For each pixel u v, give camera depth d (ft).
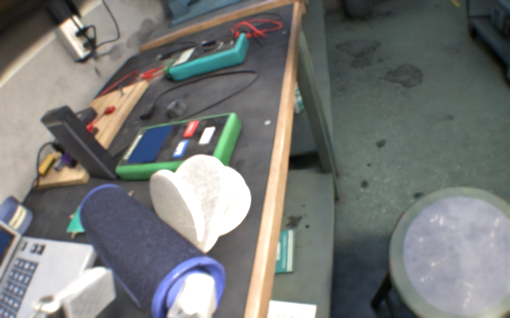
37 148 2.094
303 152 4.346
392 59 6.128
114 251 0.841
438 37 6.094
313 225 3.450
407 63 5.843
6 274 1.278
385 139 4.719
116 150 1.772
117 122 1.945
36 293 1.094
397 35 6.743
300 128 4.686
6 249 1.335
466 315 1.193
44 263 1.215
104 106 2.261
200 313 0.307
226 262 0.962
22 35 1.943
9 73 1.851
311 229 3.424
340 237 3.898
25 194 1.947
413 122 4.715
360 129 5.086
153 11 3.721
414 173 4.074
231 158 1.307
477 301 1.210
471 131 4.090
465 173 3.693
